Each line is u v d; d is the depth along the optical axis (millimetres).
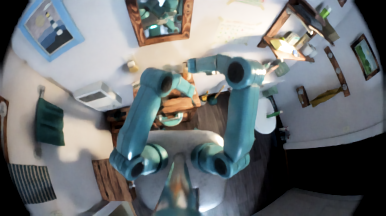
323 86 807
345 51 356
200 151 529
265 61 1046
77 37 321
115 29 415
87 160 766
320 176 1481
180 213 67
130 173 329
